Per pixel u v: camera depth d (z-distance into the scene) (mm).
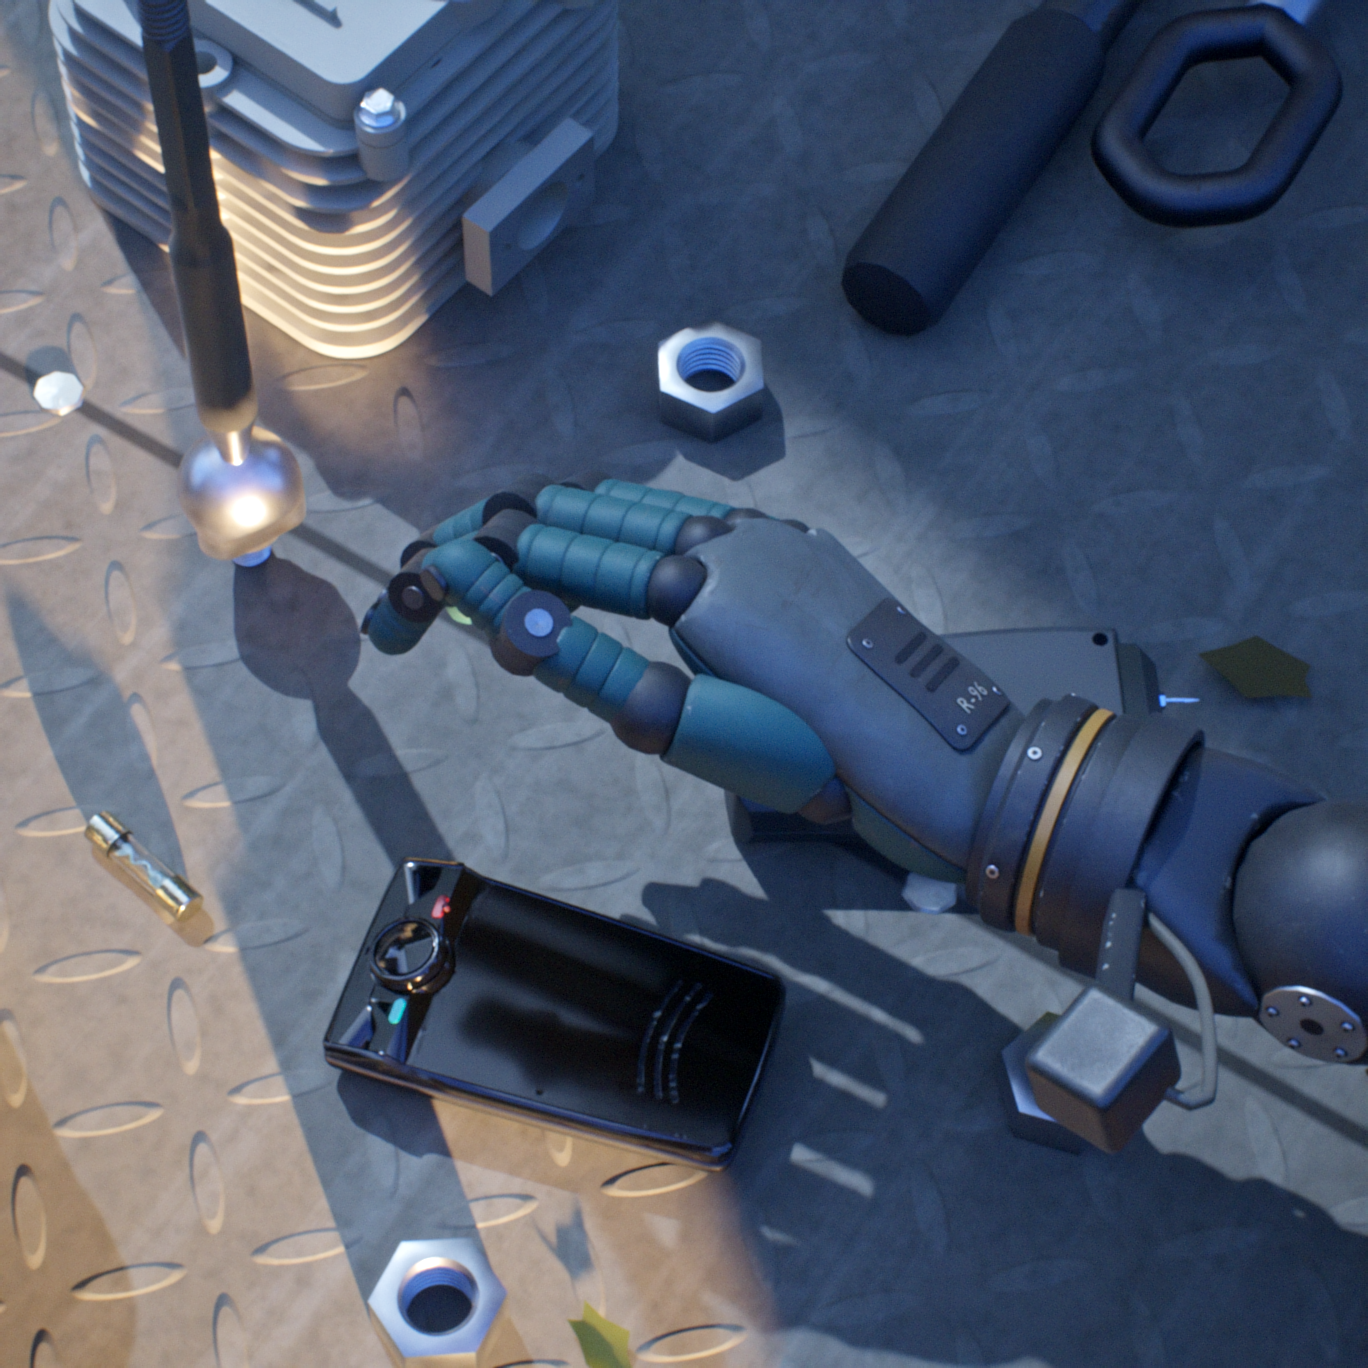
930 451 1024
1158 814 818
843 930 939
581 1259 888
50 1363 870
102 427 1021
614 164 1079
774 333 1046
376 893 942
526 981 908
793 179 1077
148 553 998
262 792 958
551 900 921
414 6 967
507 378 1034
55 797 955
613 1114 888
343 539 1003
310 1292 881
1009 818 817
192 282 881
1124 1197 900
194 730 968
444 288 1044
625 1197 897
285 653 982
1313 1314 885
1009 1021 926
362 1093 911
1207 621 995
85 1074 912
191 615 988
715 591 826
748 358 1020
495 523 844
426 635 986
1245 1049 923
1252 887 811
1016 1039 905
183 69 820
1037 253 1064
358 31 962
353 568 997
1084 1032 741
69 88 1023
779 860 950
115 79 999
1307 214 1075
